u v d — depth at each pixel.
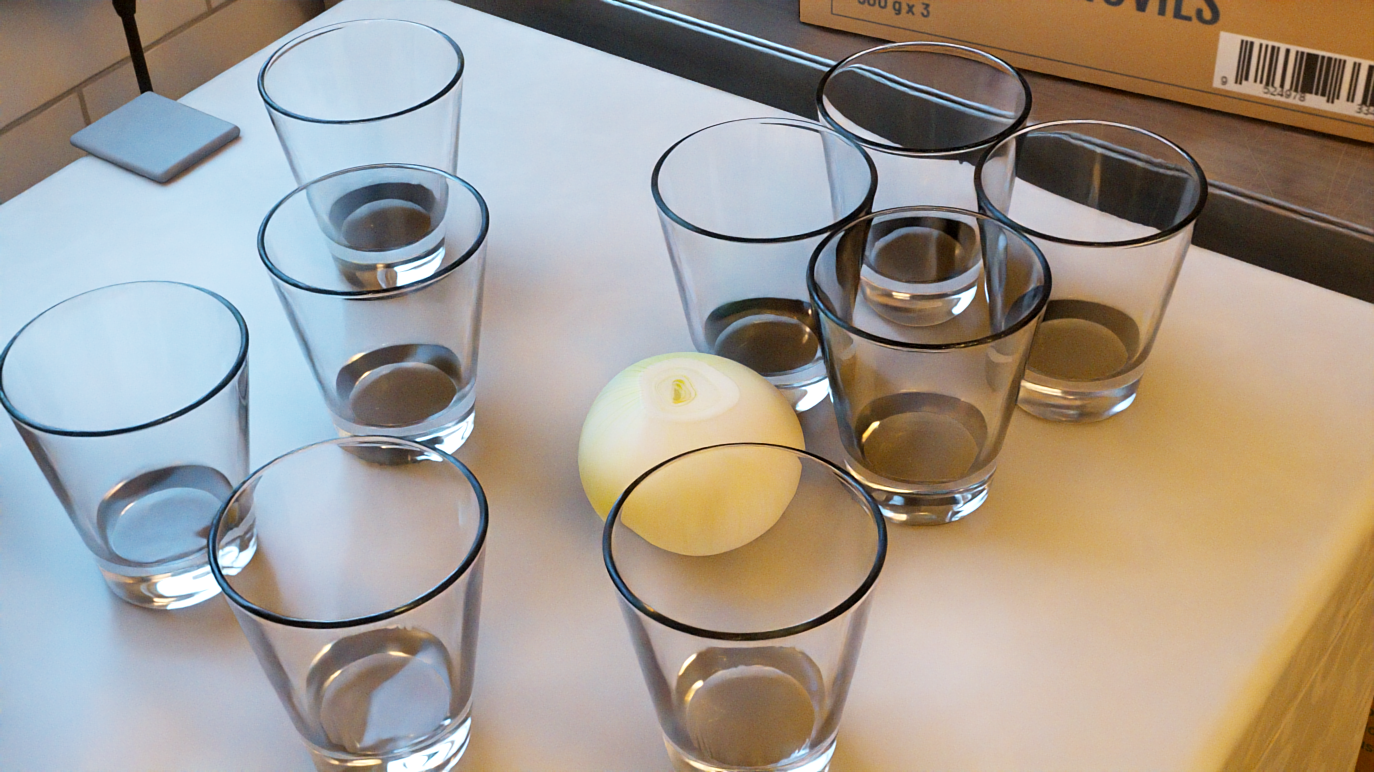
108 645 0.683
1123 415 0.756
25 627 0.691
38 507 0.740
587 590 0.694
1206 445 0.741
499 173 0.906
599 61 0.981
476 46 0.998
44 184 0.914
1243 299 0.809
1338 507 0.712
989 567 0.695
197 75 1.172
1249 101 0.910
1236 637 0.665
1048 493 0.724
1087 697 0.647
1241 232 0.884
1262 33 0.887
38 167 1.097
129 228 0.883
